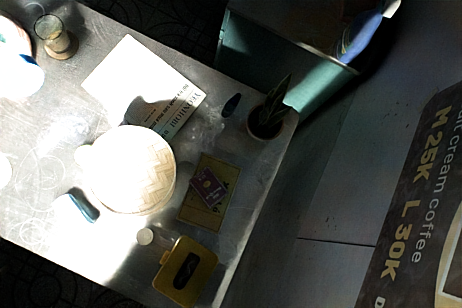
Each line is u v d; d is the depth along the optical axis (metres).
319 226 0.903
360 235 0.683
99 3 1.893
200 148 1.051
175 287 0.950
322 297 0.712
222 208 0.985
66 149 1.008
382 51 1.077
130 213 0.838
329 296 0.687
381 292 0.536
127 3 1.911
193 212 0.974
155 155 0.860
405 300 0.479
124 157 0.845
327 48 1.092
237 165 1.054
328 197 0.938
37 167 0.990
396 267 0.530
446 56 0.690
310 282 0.798
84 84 1.043
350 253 0.687
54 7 1.083
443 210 0.492
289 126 1.095
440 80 0.669
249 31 1.170
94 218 0.981
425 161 0.589
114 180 0.834
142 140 0.865
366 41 0.972
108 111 1.042
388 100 0.859
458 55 0.649
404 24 1.003
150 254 0.980
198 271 0.919
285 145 1.082
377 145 0.799
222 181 0.999
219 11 1.962
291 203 1.252
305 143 1.475
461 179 0.487
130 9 1.906
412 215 0.554
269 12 1.093
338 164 0.982
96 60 1.067
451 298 0.409
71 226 0.914
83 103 1.038
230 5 1.083
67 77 1.047
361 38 0.968
